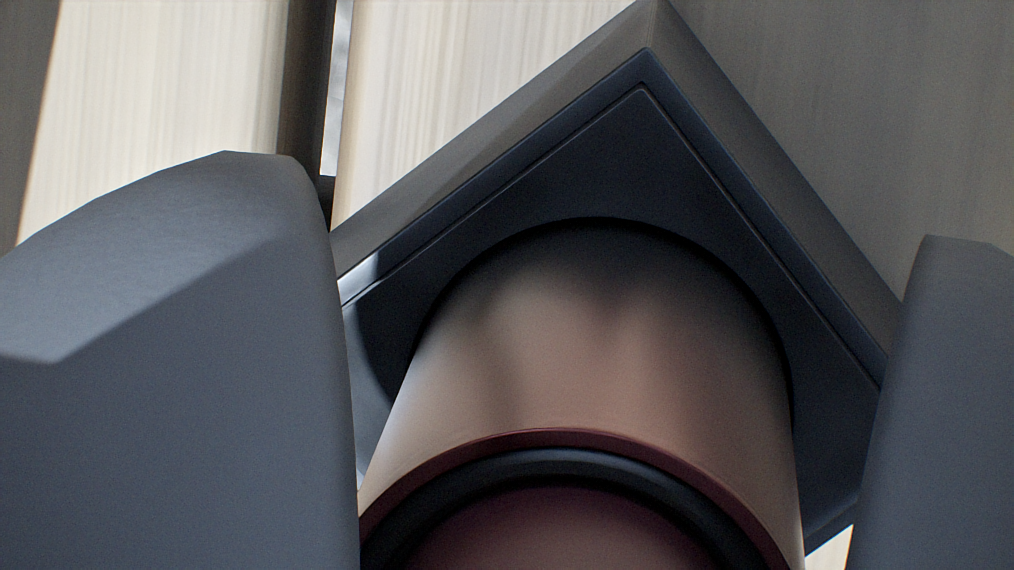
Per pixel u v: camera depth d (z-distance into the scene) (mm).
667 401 96
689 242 123
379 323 124
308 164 161
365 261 125
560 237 120
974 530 66
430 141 147
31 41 147
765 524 91
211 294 70
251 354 68
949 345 70
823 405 123
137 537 65
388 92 146
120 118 148
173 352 68
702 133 123
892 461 67
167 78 147
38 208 149
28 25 147
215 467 65
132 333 69
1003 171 145
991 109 144
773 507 95
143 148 148
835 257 132
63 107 148
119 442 67
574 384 96
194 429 66
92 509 66
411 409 102
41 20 147
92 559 65
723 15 144
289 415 66
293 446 66
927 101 144
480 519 90
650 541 89
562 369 98
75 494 66
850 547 65
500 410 94
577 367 98
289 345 68
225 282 70
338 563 64
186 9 146
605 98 123
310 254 71
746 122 137
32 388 69
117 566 65
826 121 145
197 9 146
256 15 146
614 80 122
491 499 92
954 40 143
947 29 143
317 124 163
